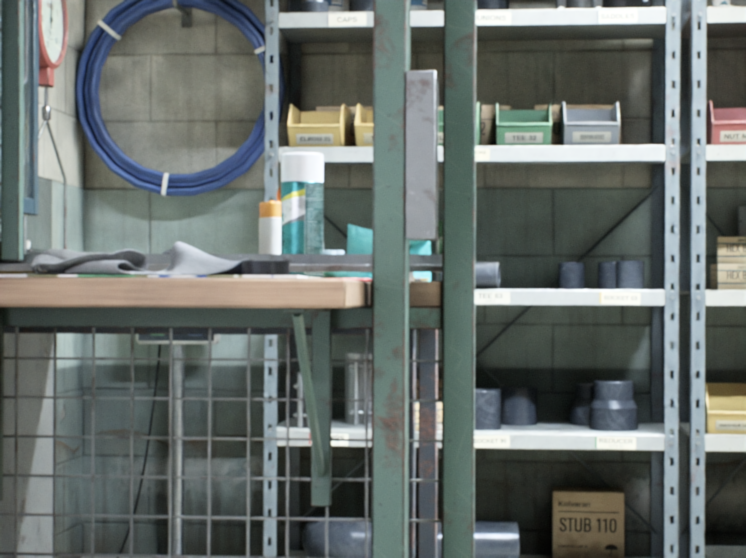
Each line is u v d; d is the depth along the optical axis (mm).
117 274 1745
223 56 4718
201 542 4716
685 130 4586
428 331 2604
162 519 4727
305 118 4501
